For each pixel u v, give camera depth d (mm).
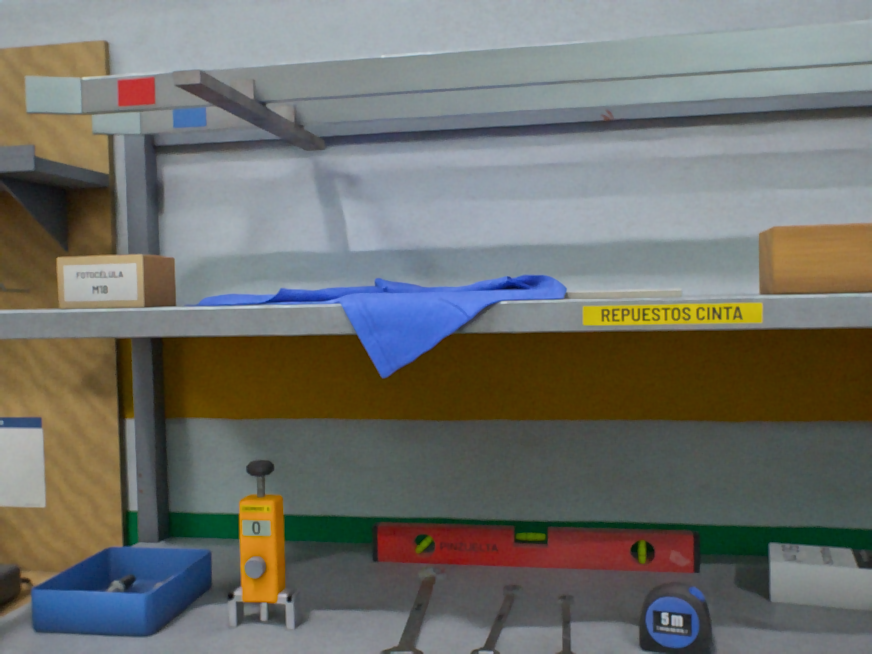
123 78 1048
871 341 1162
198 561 1064
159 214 1338
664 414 1214
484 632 941
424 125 1240
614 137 1210
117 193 1349
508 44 1230
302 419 1311
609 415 1228
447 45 1246
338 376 1297
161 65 1326
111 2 1336
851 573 981
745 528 1202
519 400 1250
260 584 958
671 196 1200
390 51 1261
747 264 1186
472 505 1269
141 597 944
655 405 1216
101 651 911
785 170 1171
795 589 1002
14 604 1230
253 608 1029
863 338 1163
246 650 906
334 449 1304
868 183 1153
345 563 1197
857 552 1037
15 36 1368
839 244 837
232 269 1320
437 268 1263
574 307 790
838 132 1157
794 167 1169
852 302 748
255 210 1309
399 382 1281
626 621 964
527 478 1253
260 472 954
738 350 1193
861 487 1172
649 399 1217
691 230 1197
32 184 1264
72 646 926
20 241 1362
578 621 967
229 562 1212
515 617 983
